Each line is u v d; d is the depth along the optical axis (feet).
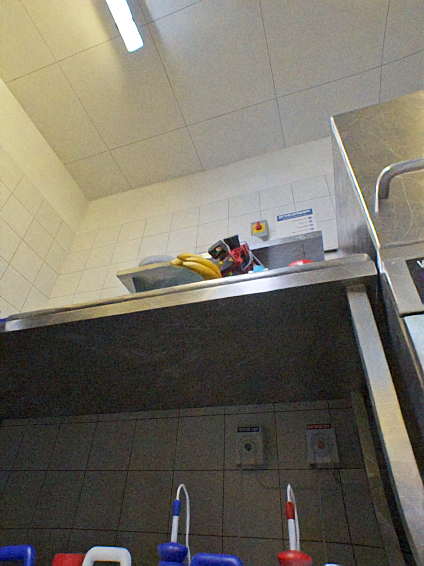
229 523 3.795
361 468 3.709
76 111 7.452
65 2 6.010
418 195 2.502
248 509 3.818
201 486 4.120
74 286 7.285
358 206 2.790
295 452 4.016
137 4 5.944
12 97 7.224
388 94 6.837
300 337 3.117
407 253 2.238
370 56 6.353
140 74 6.807
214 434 4.446
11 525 4.593
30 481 4.879
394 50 6.277
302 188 6.817
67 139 7.977
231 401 4.459
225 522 3.813
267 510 3.755
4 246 6.436
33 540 4.381
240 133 7.643
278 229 6.334
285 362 3.518
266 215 6.681
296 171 7.207
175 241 7.111
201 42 6.322
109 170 8.565
